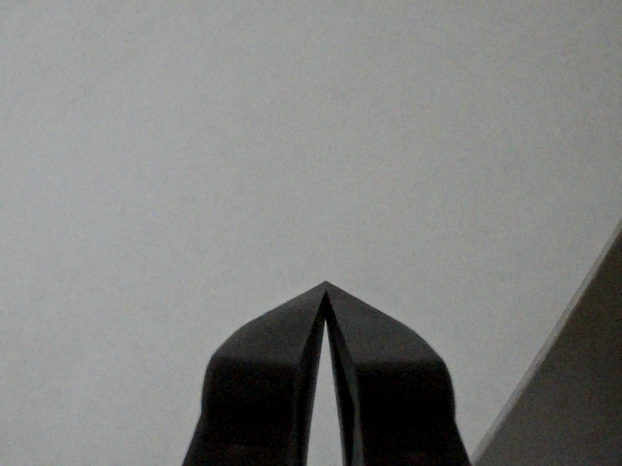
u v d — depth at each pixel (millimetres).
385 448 60
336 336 100
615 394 270
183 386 342
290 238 335
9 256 387
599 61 300
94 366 360
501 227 304
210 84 360
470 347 302
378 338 81
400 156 323
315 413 320
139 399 349
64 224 378
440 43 324
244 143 349
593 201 293
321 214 331
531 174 303
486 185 309
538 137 304
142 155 367
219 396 67
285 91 346
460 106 317
